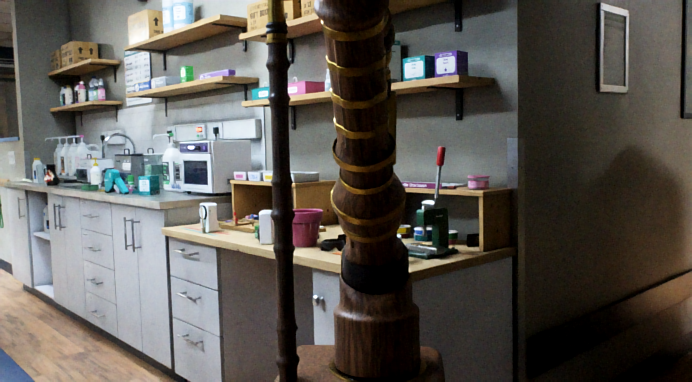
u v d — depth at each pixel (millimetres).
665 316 2975
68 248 3875
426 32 2301
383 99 954
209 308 2553
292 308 1222
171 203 2816
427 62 2136
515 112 2039
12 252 4971
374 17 842
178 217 2845
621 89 2519
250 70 3211
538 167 2135
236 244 2296
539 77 2115
